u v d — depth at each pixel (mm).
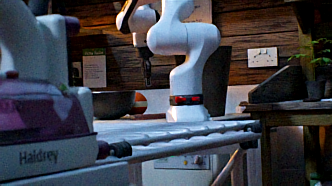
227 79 3143
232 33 3519
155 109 3752
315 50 3308
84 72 3976
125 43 3839
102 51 3911
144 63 3181
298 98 3231
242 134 1376
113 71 3882
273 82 2998
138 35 3171
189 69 2495
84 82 3978
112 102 3289
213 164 2840
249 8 3469
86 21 3964
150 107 3767
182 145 1181
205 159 2852
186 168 2897
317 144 3264
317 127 3273
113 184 440
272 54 3403
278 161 3413
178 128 1331
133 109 3539
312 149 3263
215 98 3108
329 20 3272
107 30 3895
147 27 3089
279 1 3391
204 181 2862
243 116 3024
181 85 2496
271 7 3437
